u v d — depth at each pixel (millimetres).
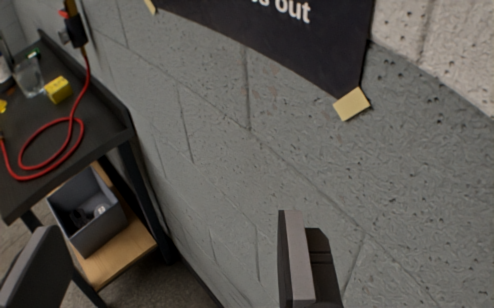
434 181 282
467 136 224
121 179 1823
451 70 196
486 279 293
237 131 513
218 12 341
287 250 93
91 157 948
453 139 237
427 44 197
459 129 226
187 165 800
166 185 1080
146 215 1346
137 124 935
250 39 339
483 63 171
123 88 832
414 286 400
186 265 1645
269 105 408
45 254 100
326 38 262
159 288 1649
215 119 544
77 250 1414
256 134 478
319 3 236
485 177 233
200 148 673
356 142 333
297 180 470
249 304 1123
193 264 1506
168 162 912
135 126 965
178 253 1635
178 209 1140
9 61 1093
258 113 439
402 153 293
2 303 82
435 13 172
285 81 353
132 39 583
